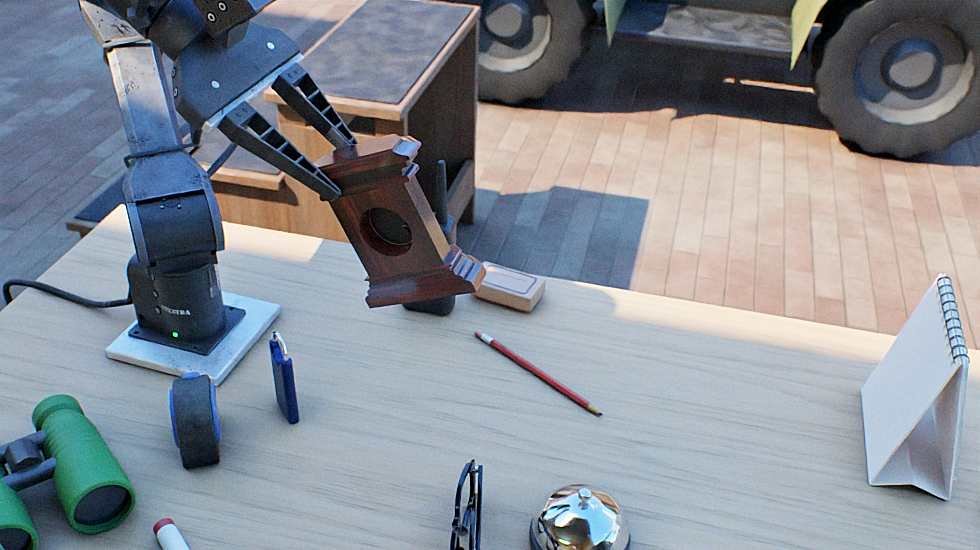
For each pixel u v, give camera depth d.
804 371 0.989
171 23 0.692
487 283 1.057
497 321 1.042
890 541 0.810
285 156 0.703
